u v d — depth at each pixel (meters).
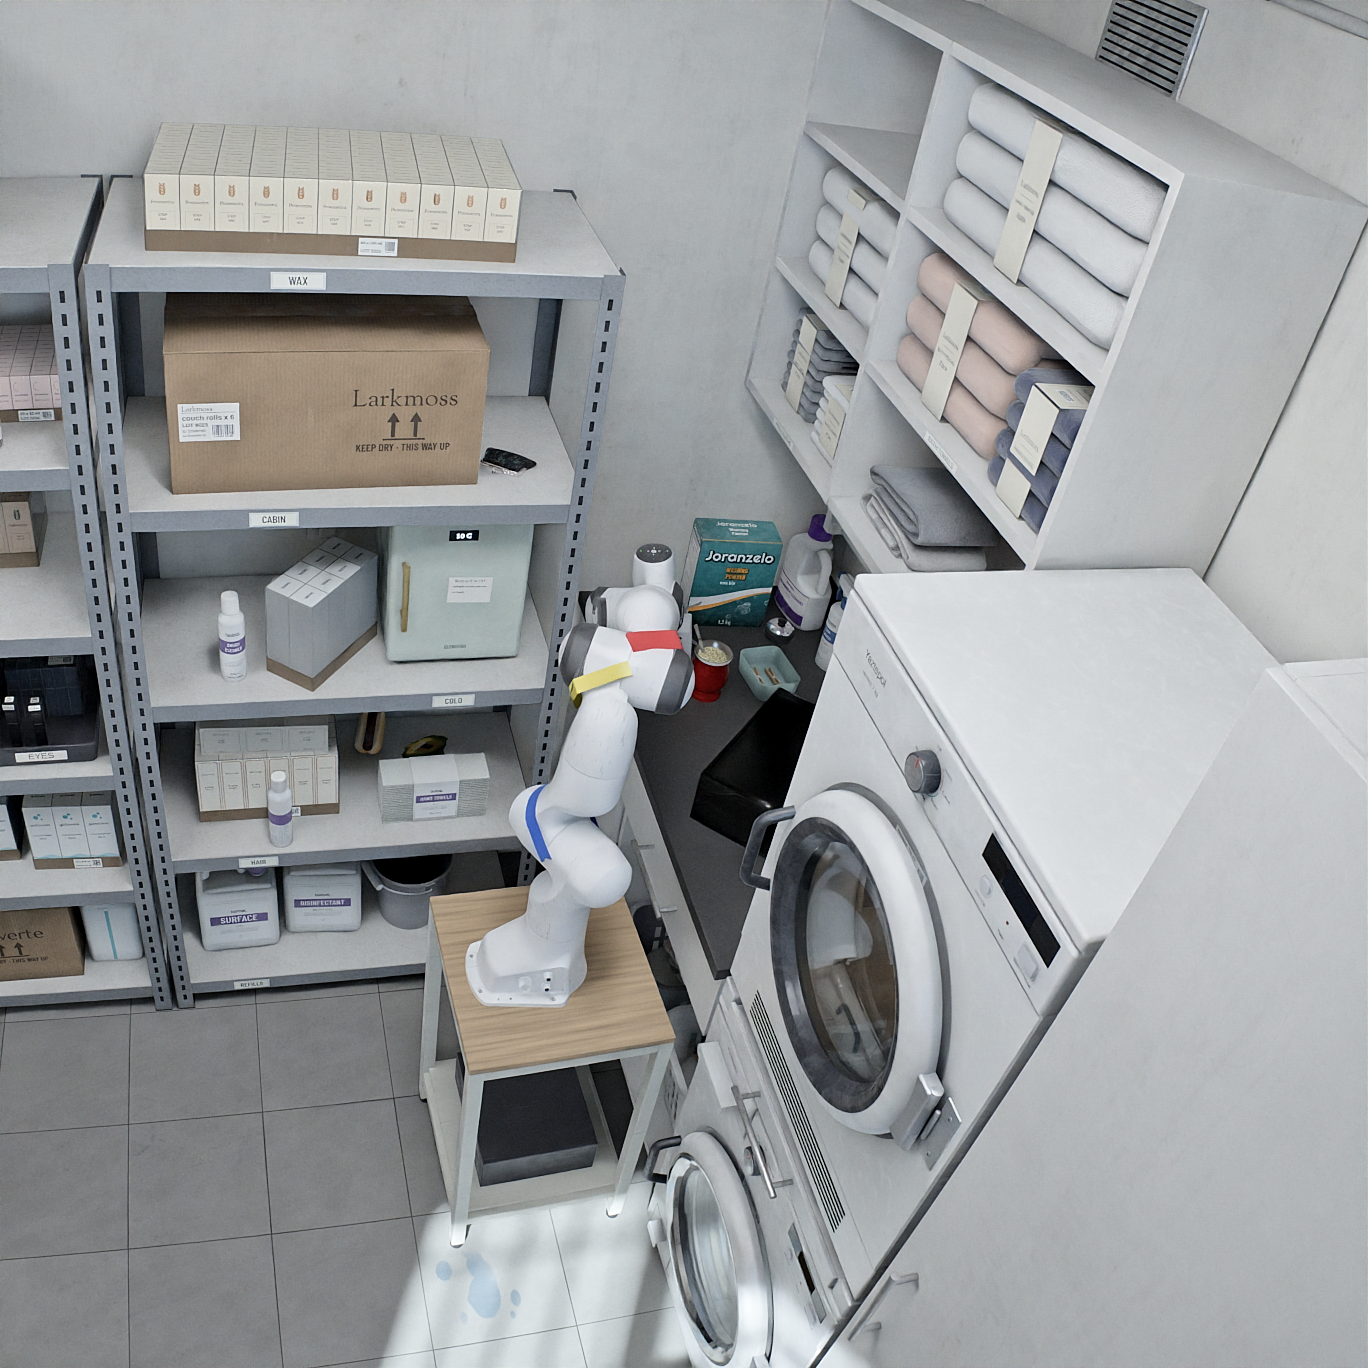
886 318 2.071
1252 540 1.695
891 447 2.249
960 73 1.818
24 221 1.834
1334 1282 0.828
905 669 1.474
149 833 2.463
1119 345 1.472
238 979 2.829
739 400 2.684
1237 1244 0.930
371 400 2.063
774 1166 1.899
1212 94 1.695
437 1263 2.467
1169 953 1.022
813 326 2.427
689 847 2.311
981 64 1.715
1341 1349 0.816
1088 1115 1.131
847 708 1.623
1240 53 1.630
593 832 2.025
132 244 1.812
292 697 2.351
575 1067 2.740
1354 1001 0.824
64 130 1.966
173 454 2.012
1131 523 1.670
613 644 1.930
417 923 3.017
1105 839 1.255
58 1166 2.471
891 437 2.235
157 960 2.712
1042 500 1.684
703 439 2.724
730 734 2.582
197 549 2.562
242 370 1.958
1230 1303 0.934
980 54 1.727
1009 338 1.767
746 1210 1.994
